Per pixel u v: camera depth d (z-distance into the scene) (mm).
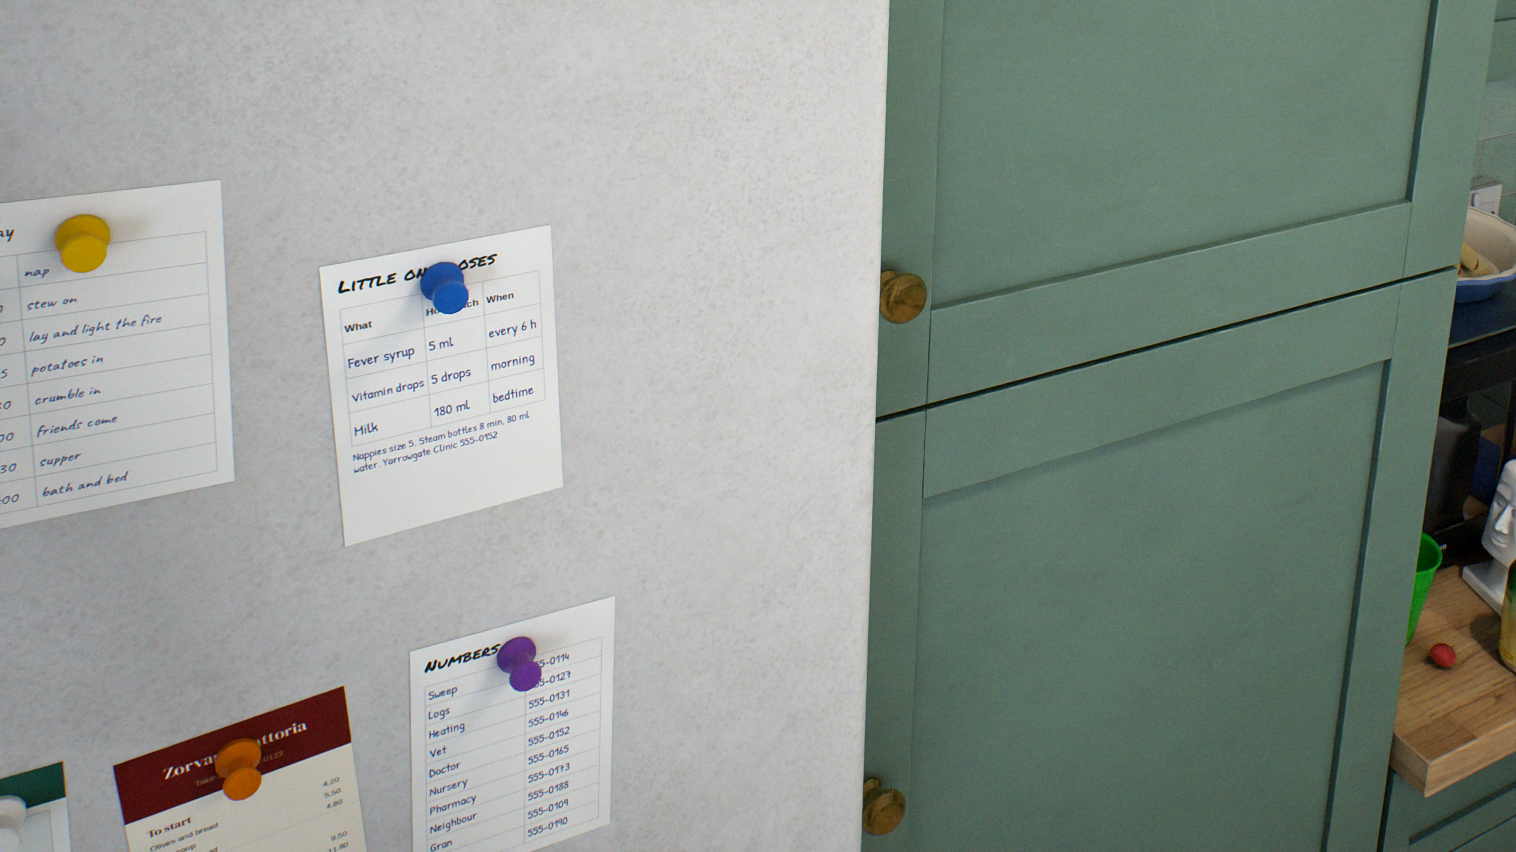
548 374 755
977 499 1075
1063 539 1131
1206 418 1182
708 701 859
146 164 634
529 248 733
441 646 761
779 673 881
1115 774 1230
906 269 982
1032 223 1039
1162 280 1108
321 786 745
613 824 845
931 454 1032
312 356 691
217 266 659
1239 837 1341
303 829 746
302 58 656
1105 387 1104
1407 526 1346
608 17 726
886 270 972
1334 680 1358
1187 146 1098
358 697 745
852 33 800
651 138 754
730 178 783
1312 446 1260
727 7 758
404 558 739
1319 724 1363
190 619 691
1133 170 1076
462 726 779
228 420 677
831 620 892
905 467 1022
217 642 700
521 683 766
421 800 777
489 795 797
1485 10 1226
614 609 810
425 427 728
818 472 860
